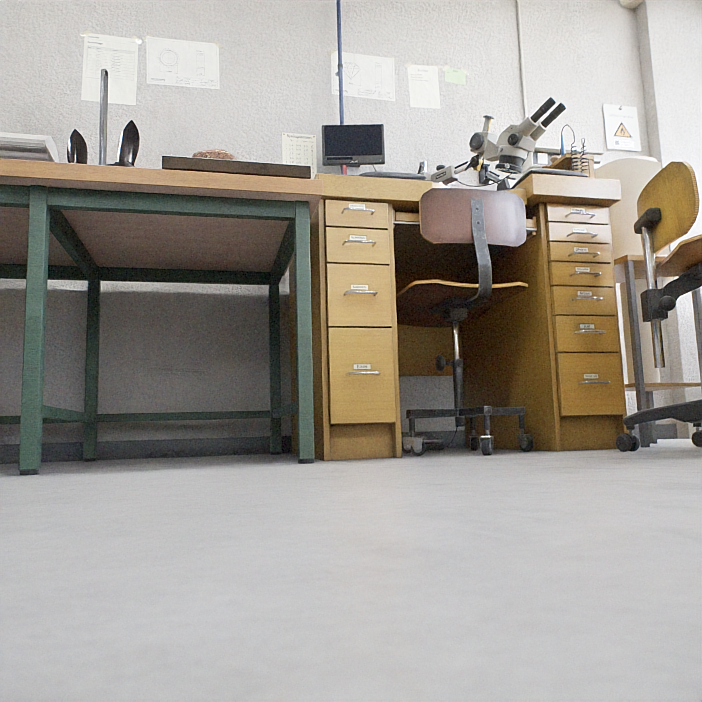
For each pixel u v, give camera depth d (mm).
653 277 1688
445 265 2375
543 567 353
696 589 298
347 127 2597
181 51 2574
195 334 2433
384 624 258
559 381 1889
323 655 225
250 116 2606
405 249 2148
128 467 1663
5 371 2258
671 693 185
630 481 853
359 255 1791
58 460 2252
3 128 2371
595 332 1899
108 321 2364
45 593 327
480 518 549
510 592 302
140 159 2475
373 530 501
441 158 2788
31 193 1519
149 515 638
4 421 2127
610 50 3088
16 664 225
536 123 2210
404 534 478
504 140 2291
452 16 2902
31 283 1491
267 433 2445
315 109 2679
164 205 1595
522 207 1904
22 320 2294
